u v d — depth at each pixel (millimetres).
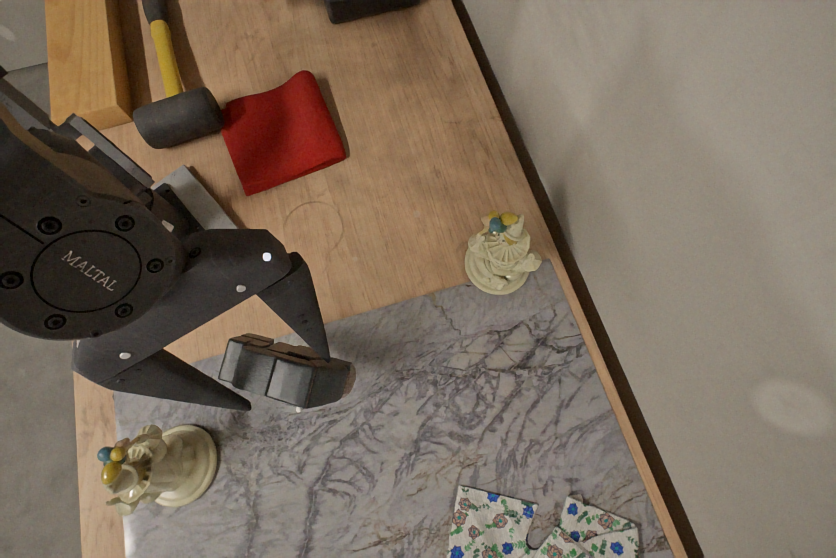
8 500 1260
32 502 1258
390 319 524
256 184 578
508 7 565
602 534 447
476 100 623
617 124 412
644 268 434
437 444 480
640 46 355
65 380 1364
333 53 652
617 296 499
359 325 522
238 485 469
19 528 1238
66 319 155
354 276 543
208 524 458
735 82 282
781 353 305
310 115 588
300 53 652
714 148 312
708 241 342
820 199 250
